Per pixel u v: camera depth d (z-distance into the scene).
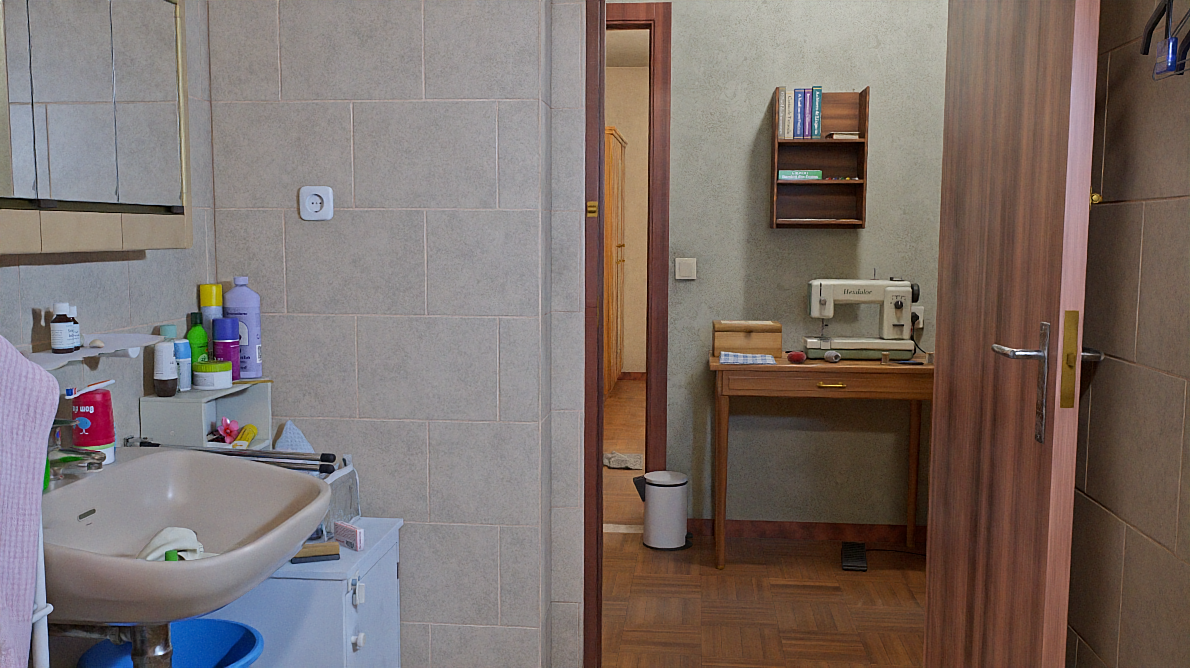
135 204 1.953
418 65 2.445
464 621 2.574
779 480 4.171
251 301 2.466
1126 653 1.653
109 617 1.512
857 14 3.960
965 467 2.259
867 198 4.025
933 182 3.994
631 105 8.428
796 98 3.870
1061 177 1.687
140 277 2.202
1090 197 1.664
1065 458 1.709
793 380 3.673
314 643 2.176
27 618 1.380
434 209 2.478
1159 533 1.542
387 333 2.519
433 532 2.559
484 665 2.580
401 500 2.558
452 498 2.545
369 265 2.506
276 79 2.482
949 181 2.443
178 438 2.198
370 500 2.566
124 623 1.533
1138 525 1.615
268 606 2.178
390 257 2.499
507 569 2.549
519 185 2.450
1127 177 1.676
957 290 2.352
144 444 2.145
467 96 2.441
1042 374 1.754
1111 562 1.718
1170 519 1.507
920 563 3.878
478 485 2.535
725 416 3.734
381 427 2.544
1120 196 1.703
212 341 2.447
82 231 1.746
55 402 1.400
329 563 2.209
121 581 1.463
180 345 2.282
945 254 2.471
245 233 2.529
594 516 2.703
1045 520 1.740
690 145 4.072
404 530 2.565
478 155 2.453
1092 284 1.818
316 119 2.483
